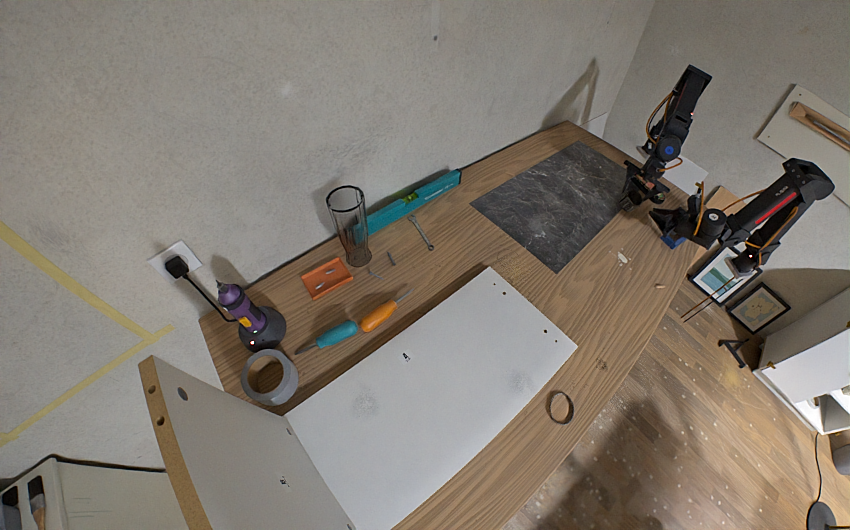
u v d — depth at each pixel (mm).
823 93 741
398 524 437
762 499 905
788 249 1136
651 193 829
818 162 862
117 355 553
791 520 817
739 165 1190
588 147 1130
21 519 395
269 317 607
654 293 724
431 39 605
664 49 1201
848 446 879
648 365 1354
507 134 1071
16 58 195
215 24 344
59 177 310
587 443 1151
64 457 563
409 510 439
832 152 796
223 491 199
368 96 612
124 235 436
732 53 966
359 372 582
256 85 449
